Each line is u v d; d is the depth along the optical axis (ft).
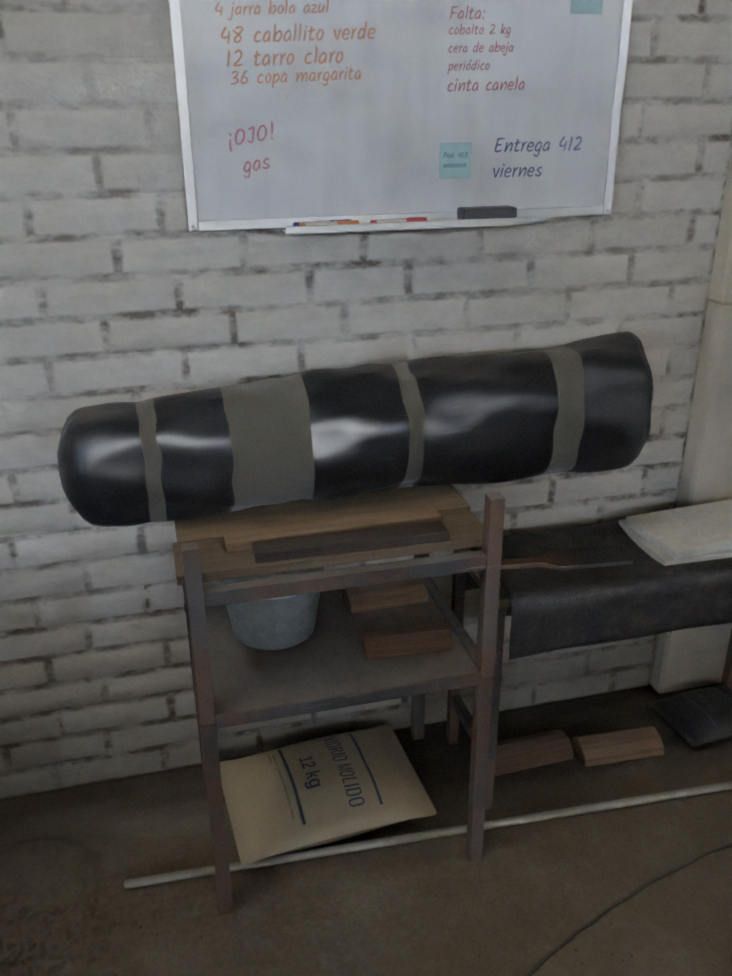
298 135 6.012
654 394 7.618
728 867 6.869
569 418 6.407
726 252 7.107
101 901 6.620
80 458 5.625
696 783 7.720
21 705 7.270
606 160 6.631
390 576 5.690
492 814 7.401
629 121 6.605
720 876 6.790
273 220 6.188
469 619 8.109
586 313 7.145
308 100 5.940
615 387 6.438
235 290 6.365
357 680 6.120
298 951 6.215
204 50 5.665
